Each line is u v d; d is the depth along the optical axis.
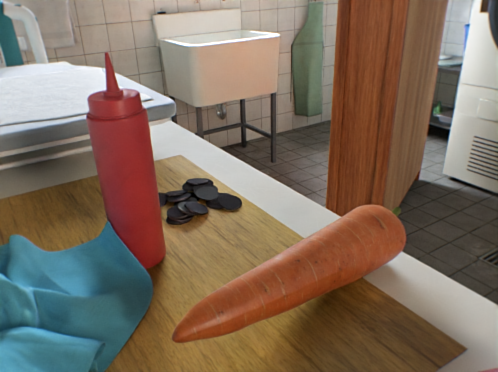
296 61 3.235
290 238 0.480
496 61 2.144
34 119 0.661
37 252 0.460
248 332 0.357
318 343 0.343
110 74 0.371
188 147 0.752
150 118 0.710
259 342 0.347
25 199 0.593
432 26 1.922
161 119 0.725
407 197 2.387
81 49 2.452
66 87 0.855
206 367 0.327
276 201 0.562
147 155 0.397
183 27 2.659
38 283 0.424
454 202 2.315
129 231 0.416
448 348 0.333
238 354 0.337
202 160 0.697
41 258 0.458
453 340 0.340
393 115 1.625
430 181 2.553
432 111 3.308
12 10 1.127
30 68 1.065
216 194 0.568
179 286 0.414
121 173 0.388
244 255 0.455
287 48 3.183
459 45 3.227
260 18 2.977
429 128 3.388
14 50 1.145
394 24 1.497
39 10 2.101
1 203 0.585
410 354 0.330
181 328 0.304
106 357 0.338
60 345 0.328
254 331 0.358
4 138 0.608
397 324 0.358
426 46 1.899
